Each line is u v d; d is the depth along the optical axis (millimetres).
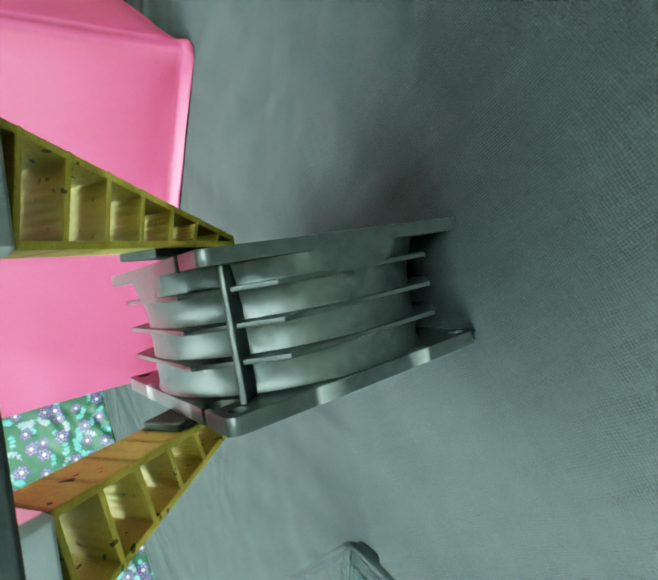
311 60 180
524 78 116
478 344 139
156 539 537
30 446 601
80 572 87
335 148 177
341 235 111
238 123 233
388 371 117
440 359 152
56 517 76
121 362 363
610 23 99
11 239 72
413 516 174
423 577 175
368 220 169
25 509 74
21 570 50
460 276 141
